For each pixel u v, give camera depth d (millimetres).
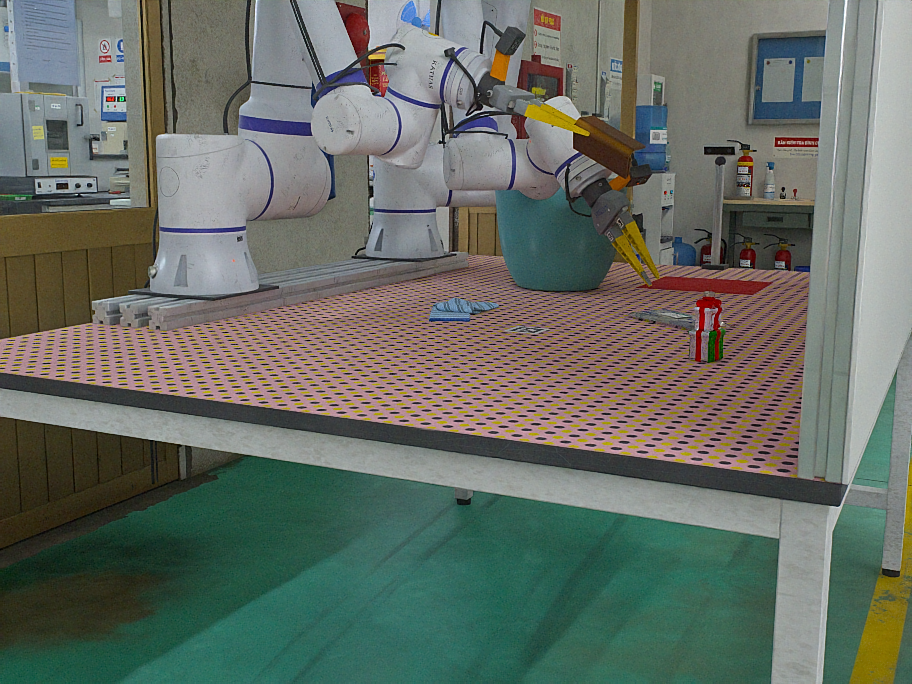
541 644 2367
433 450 1183
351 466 1235
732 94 7610
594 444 1112
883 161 1037
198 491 3418
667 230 7333
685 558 2878
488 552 2910
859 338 961
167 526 3097
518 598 2610
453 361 1553
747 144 7483
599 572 2776
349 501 3328
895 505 2732
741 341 1738
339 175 4231
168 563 2819
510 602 2586
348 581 2707
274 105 2029
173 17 3315
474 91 1795
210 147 1894
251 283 1973
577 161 1931
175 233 1919
